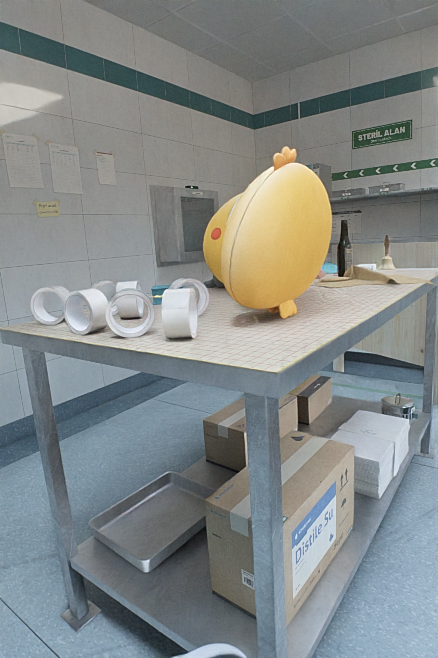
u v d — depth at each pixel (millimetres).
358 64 3493
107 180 2789
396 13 2919
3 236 2253
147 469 1992
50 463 1068
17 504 1762
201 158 3575
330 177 3810
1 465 2106
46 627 1153
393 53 3313
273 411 619
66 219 2563
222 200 3860
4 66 2179
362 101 3539
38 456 2183
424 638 1044
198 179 3562
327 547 1035
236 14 2838
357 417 1601
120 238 2919
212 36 3136
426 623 1087
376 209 3657
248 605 915
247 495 945
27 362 1021
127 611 1198
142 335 819
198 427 2419
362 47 3445
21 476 1990
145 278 3140
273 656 699
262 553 664
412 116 3330
